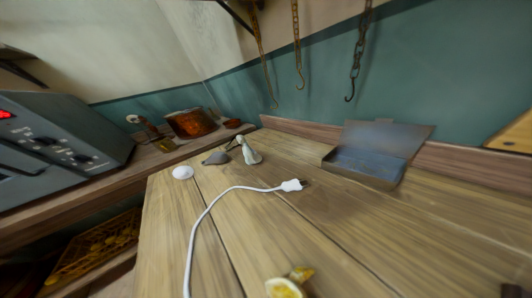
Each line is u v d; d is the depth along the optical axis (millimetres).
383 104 265
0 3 489
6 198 409
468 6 148
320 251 191
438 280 147
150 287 194
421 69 201
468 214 194
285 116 527
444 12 160
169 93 898
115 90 753
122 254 781
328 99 344
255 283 175
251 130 757
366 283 156
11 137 379
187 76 910
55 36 578
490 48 154
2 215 451
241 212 274
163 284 194
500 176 203
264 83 487
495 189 215
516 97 162
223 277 187
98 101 737
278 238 217
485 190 217
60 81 639
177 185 400
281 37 326
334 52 267
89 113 637
